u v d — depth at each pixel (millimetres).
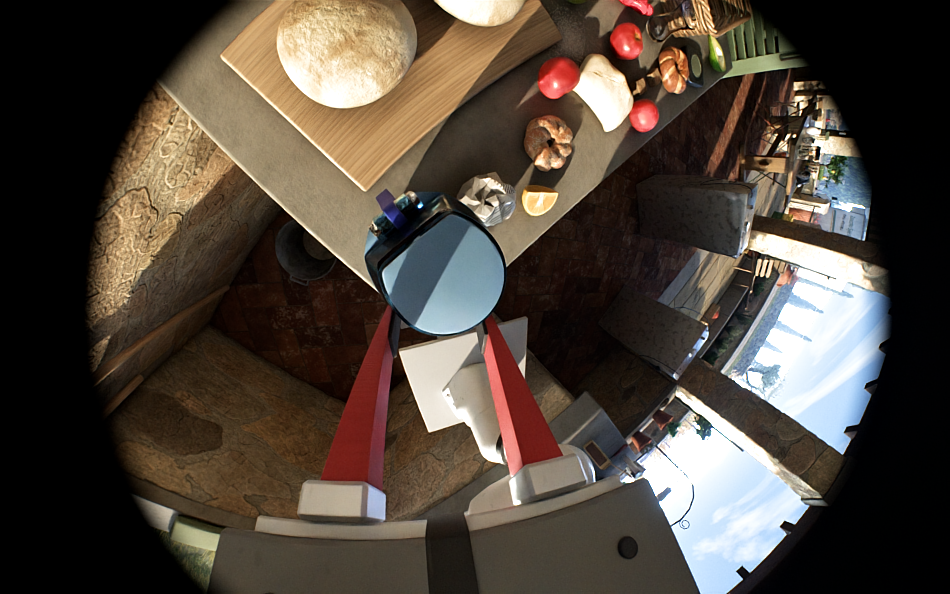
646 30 269
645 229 1703
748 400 1264
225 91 138
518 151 315
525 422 83
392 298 97
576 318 1897
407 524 53
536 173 342
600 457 690
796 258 1595
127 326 270
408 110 226
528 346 1812
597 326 2075
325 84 150
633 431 1758
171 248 320
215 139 157
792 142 1333
